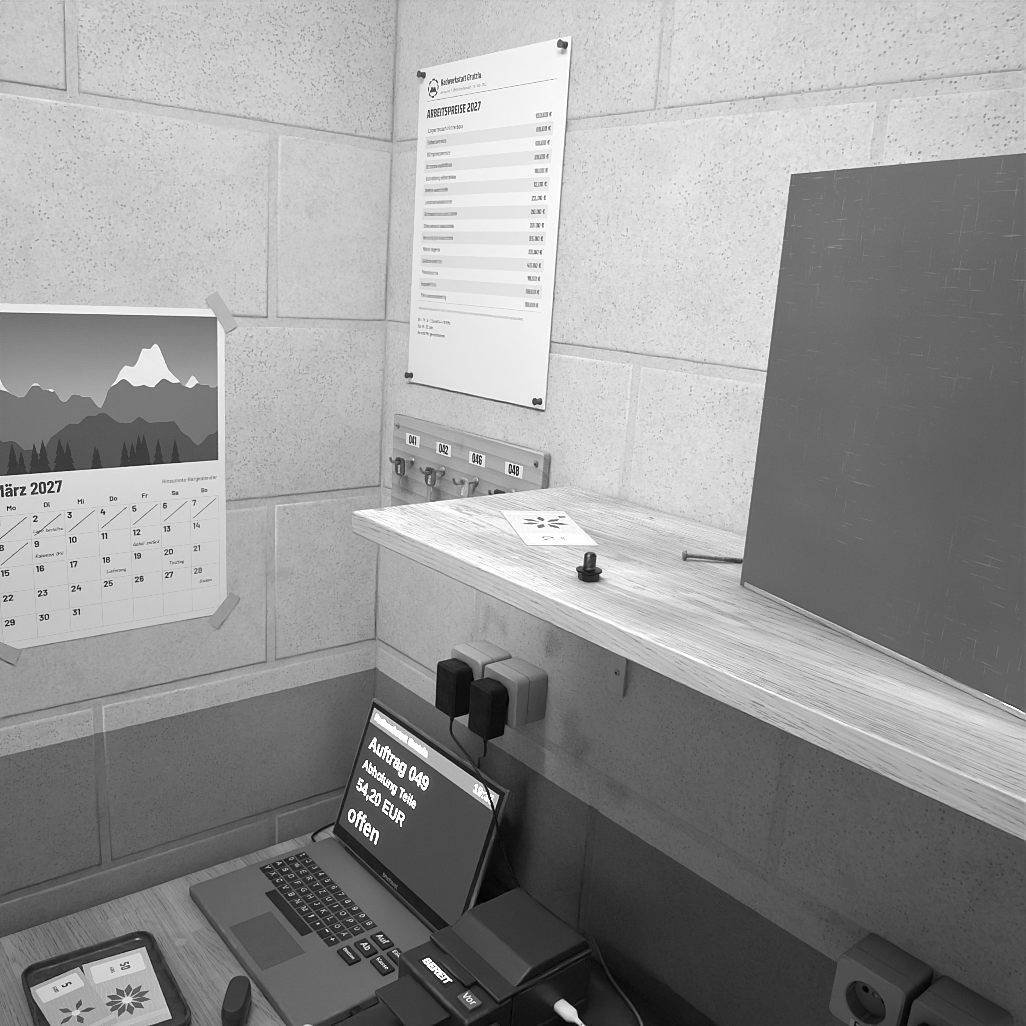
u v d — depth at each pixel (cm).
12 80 100.8
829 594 67.3
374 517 89.9
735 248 90.3
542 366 112.8
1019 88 69.1
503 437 120.4
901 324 60.4
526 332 114.4
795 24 82.6
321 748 148.4
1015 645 54.2
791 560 70.7
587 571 74.3
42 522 113.5
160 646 127.2
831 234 65.3
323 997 112.0
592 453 108.3
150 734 129.1
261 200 122.1
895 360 61.0
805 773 90.5
